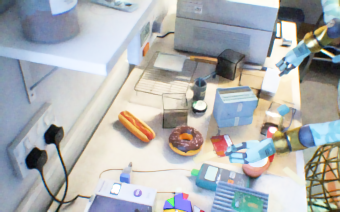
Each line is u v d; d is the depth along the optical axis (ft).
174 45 4.686
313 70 9.373
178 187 3.022
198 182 2.998
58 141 2.569
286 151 2.755
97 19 1.928
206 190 3.015
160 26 2.267
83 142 3.408
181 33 4.552
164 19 5.479
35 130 2.392
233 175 3.032
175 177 3.103
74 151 3.236
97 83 3.475
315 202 5.302
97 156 3.236
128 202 2.562
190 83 4.208
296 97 4.121
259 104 3.971
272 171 3.217
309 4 9.862
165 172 3.140
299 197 3.017
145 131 3.379
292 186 3.105
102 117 3.801
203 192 2.997
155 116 3.712
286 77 4.423
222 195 2.737
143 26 2.075
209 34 4.470
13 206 2.398
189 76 4.320
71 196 2.887
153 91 4.044
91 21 1.906
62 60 1.628
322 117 7.881
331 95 8.548
